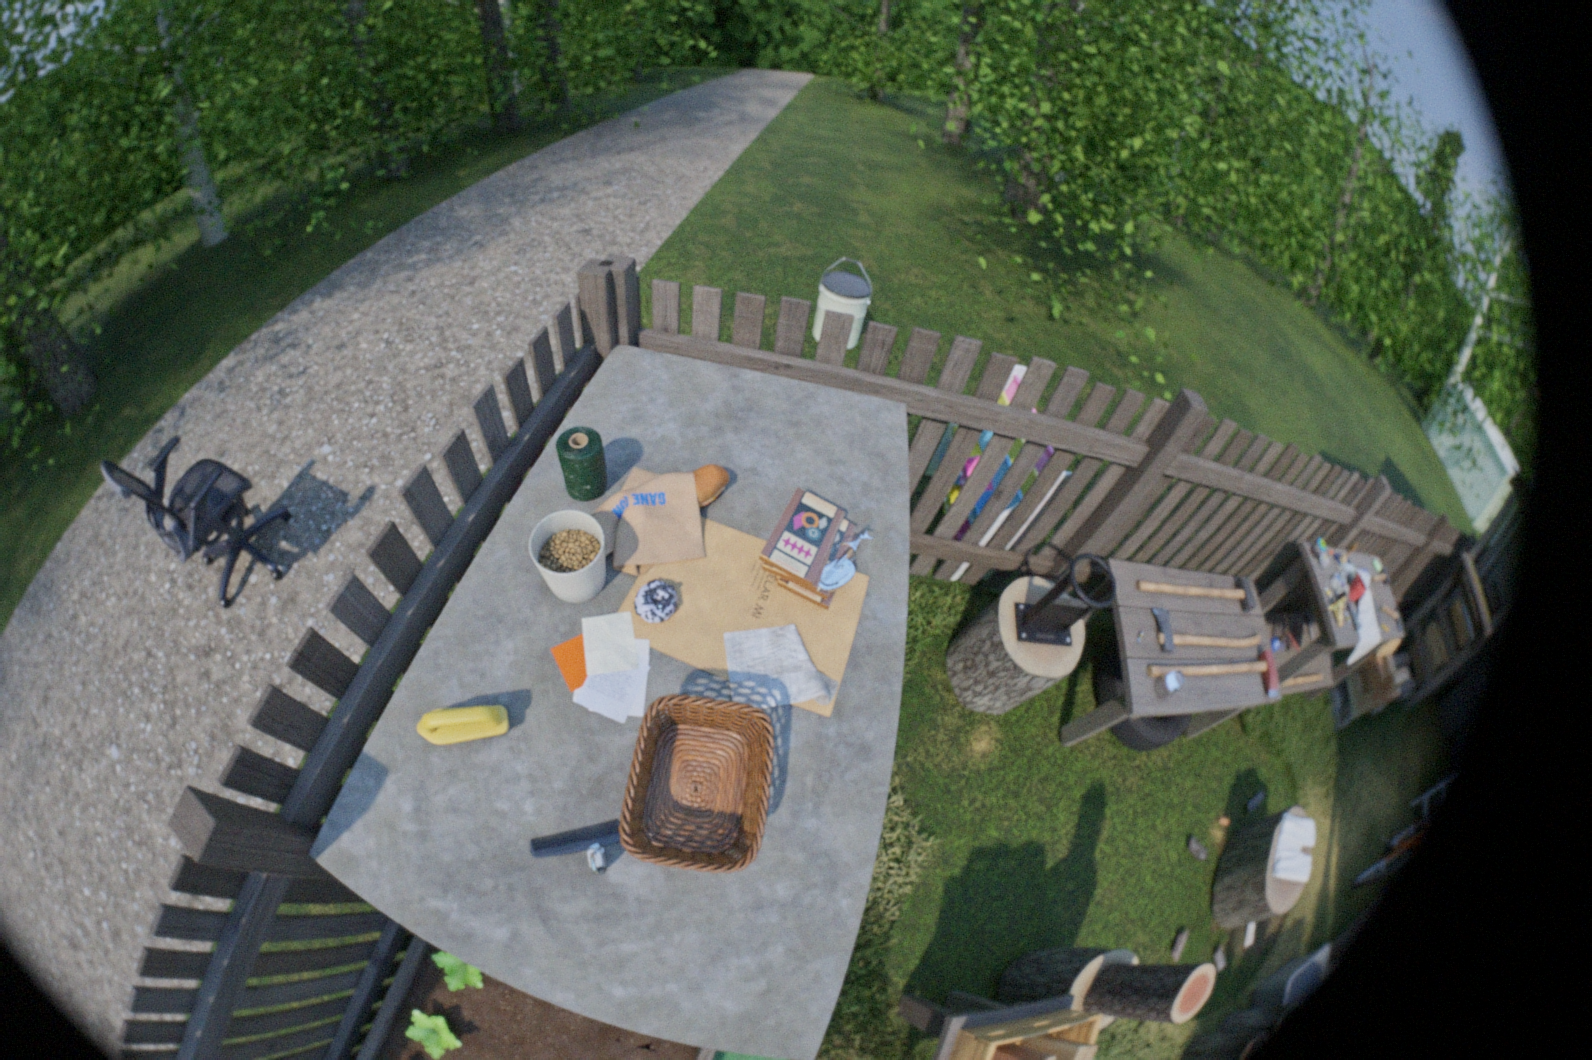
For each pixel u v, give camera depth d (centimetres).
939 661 166.8
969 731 142.9
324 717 62.3
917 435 145.5
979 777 128.3
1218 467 103.6
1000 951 73.0
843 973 37.0
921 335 124.4
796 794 61.1
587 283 132.4
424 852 50.0
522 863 51.5
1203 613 110.7
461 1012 50.4
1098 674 142.5
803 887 49.2
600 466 100.6
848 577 85.2
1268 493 96.0
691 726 69.9
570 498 105.5
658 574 91.9
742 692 74.4
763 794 53.7
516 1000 56.7
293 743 54.1
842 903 46.4
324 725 61.9
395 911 40.9
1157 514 128.0
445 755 63.4
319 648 62.2
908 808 124.7
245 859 31.5
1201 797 85.1
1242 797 71.8
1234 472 101.0
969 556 167.3
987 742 138.1
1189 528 125.0
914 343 126.6
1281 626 104.3
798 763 65.0
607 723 70.5
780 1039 29.0
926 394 130.9
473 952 38.5
